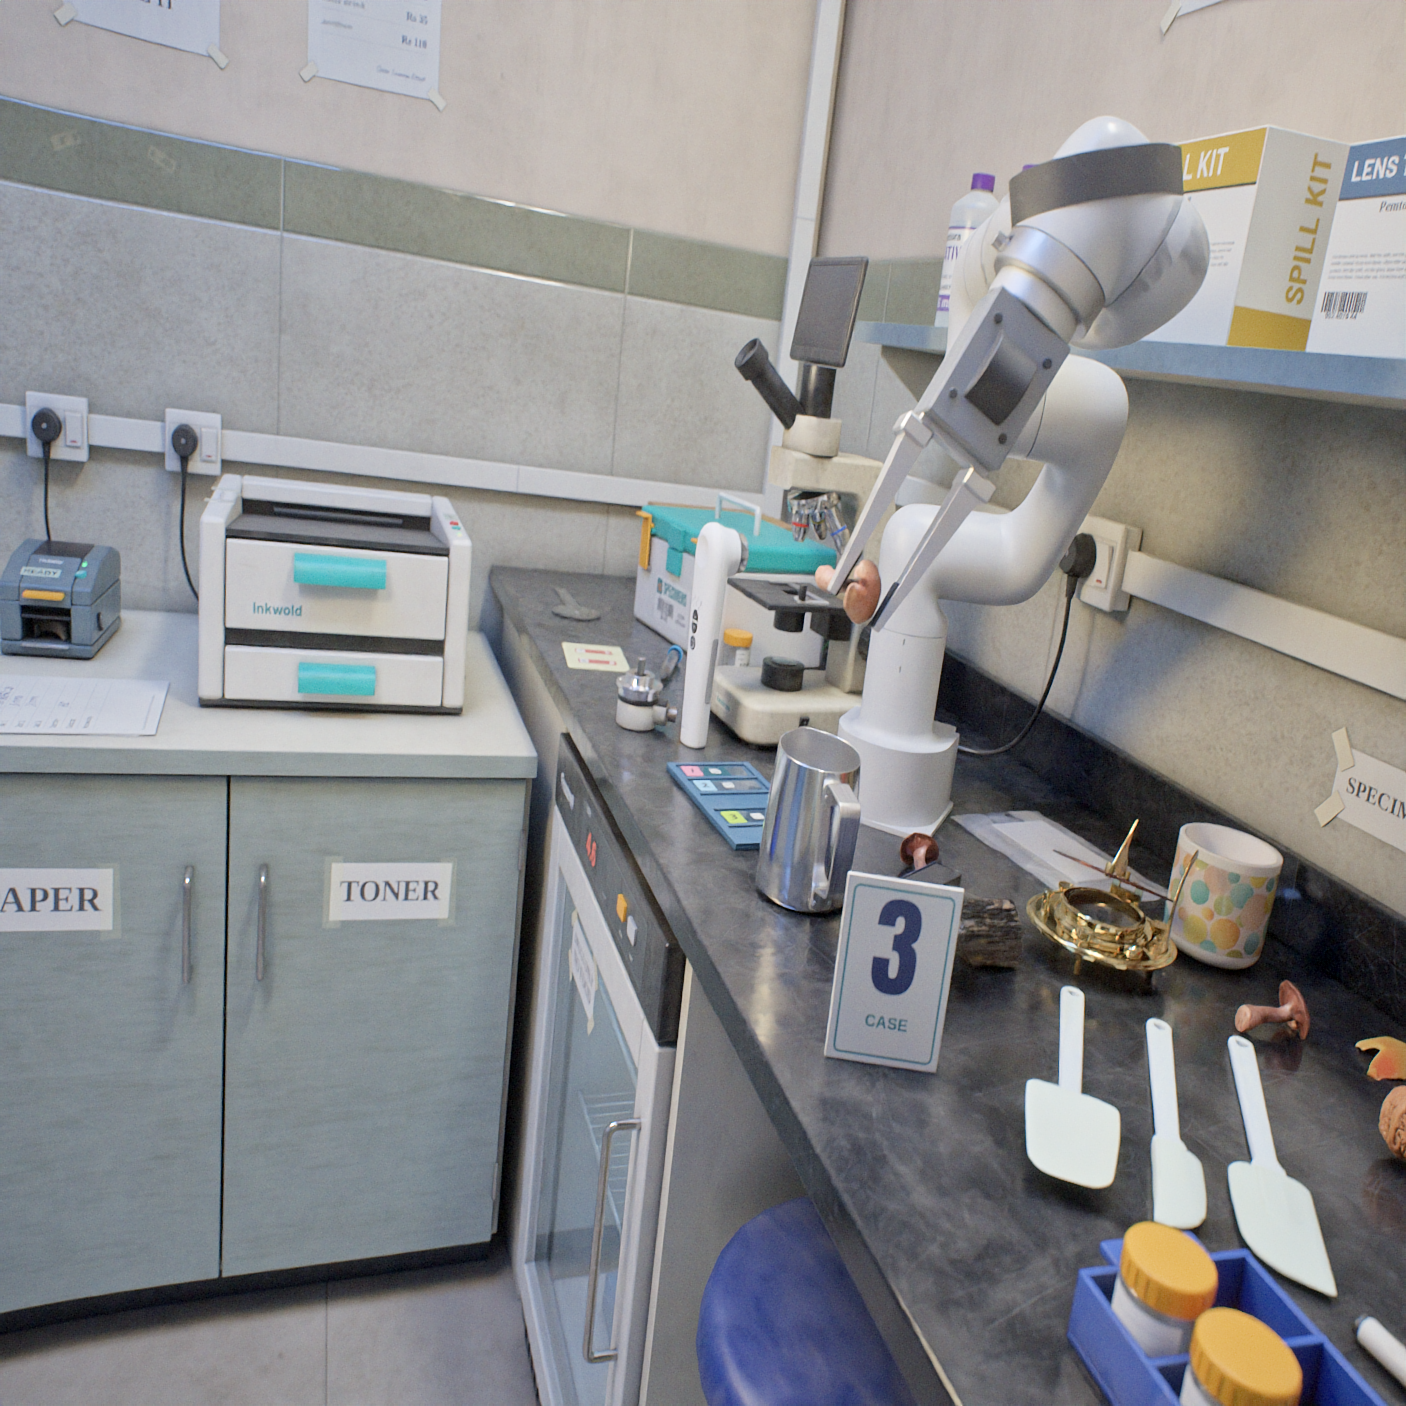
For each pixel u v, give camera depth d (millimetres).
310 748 1479
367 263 1927
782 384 1320
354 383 1963
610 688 1498
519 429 2074
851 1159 685
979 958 926
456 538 1614
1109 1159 695
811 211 2143
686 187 2079
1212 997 950
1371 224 882
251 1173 1588
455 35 1896
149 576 1928
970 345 746
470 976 1629
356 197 1898
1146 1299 540
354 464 1976
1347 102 1064
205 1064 1530
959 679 1615
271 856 1494
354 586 1549
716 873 1021
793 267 2156
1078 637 1397
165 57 1770
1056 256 733
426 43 1884
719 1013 857
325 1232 1647
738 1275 963
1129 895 1012
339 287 1921
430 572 1603
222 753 1433
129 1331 1622
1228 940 983
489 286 2000
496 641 2152
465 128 1934
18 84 1721
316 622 1568
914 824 1182
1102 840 1251
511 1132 1871
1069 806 1338
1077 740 1364
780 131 2113
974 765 1427
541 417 2082
